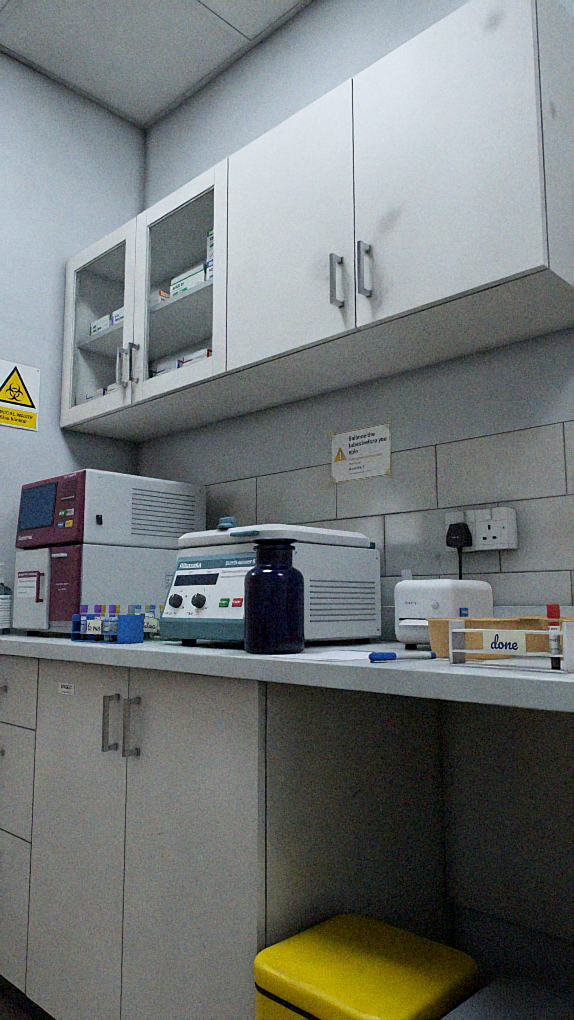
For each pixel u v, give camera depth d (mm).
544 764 1398
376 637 1582
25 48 2277
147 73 2385
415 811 1465
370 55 1921
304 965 1061
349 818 1320
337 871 1284
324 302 1541
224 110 2345
